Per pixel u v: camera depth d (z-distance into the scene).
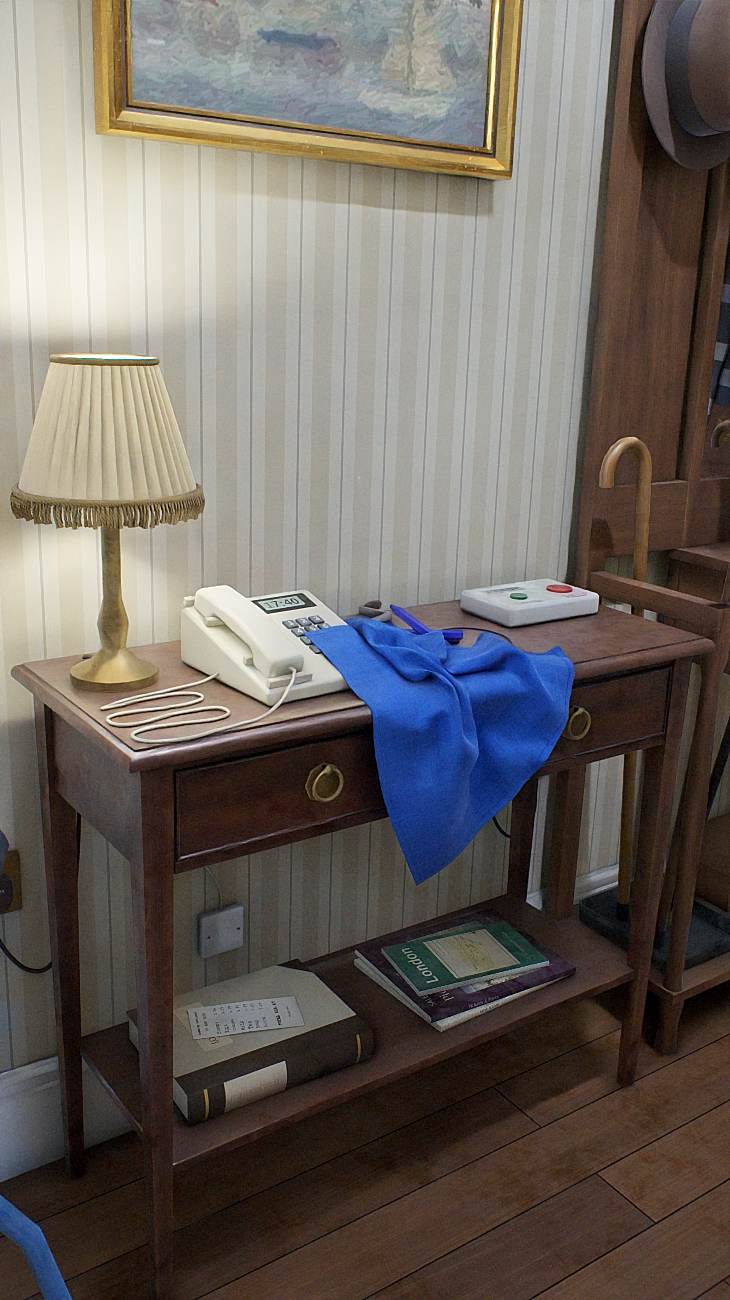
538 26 1.681
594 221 1.836
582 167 1.794
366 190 1.588
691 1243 1.569
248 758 1.273
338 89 1.507
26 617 1.465
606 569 2.057
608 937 2.086
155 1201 1.366
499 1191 1.649
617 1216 1.611
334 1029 1.568
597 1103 1.840
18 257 1.348
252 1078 1.474
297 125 1.474
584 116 1.771
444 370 1.742
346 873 1.886
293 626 1.441
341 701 1.342
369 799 1.394
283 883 1.816
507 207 1.732
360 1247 1.543
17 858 1.533
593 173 1.810
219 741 1.224
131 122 1.346
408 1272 1.506
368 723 1.332
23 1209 1.586
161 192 1.425
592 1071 1.917
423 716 1.363
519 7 1.605
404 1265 1.516
